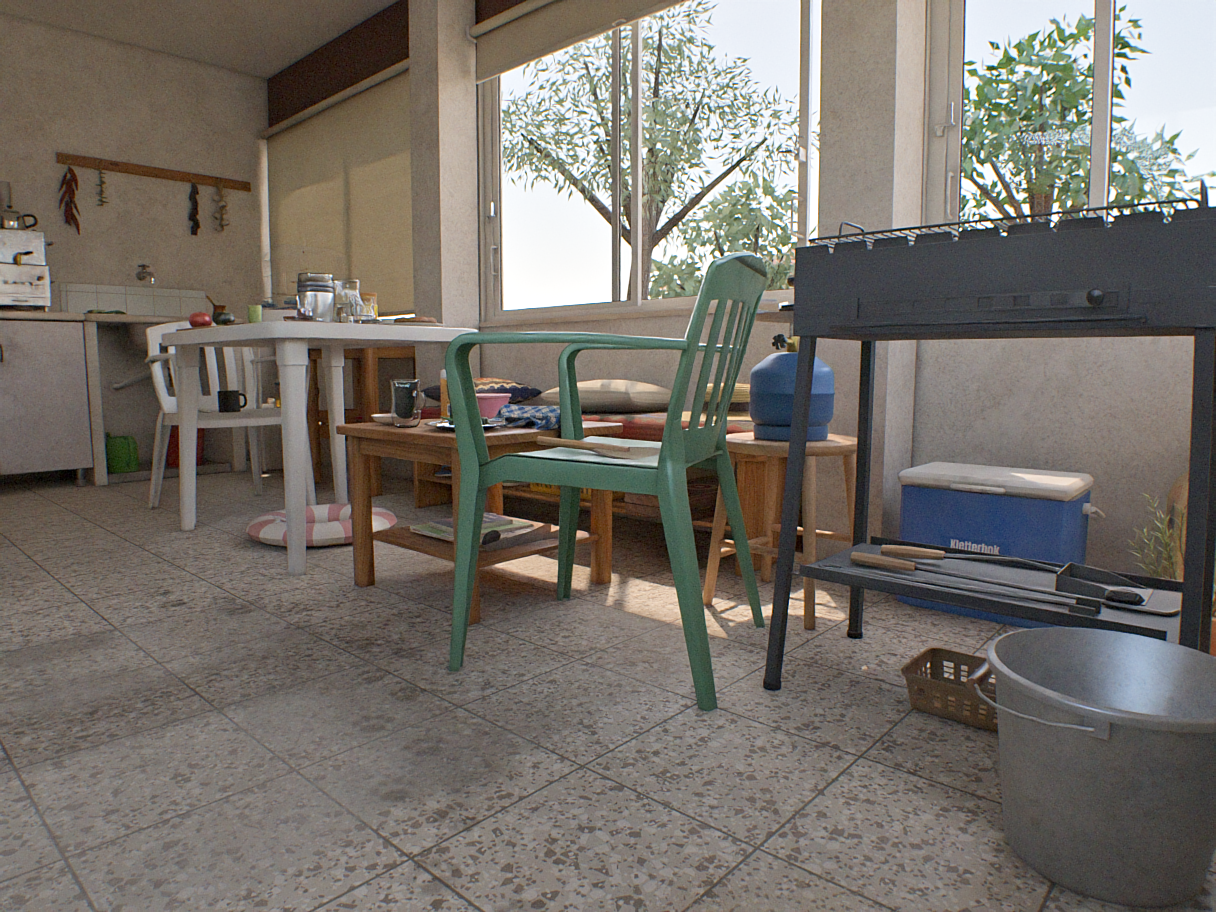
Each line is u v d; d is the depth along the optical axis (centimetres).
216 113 455.7
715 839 94.6
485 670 148.9
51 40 388.6
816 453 171.1
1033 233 107.6
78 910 79.6
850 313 126.7
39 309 385.4
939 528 182.7
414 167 340.9
